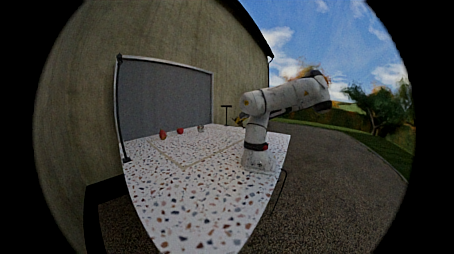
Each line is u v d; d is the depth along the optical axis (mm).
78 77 323
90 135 562
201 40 1498
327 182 1100
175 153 701
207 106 1797
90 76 447
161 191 348
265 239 583
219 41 1854
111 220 467
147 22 713
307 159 1901
